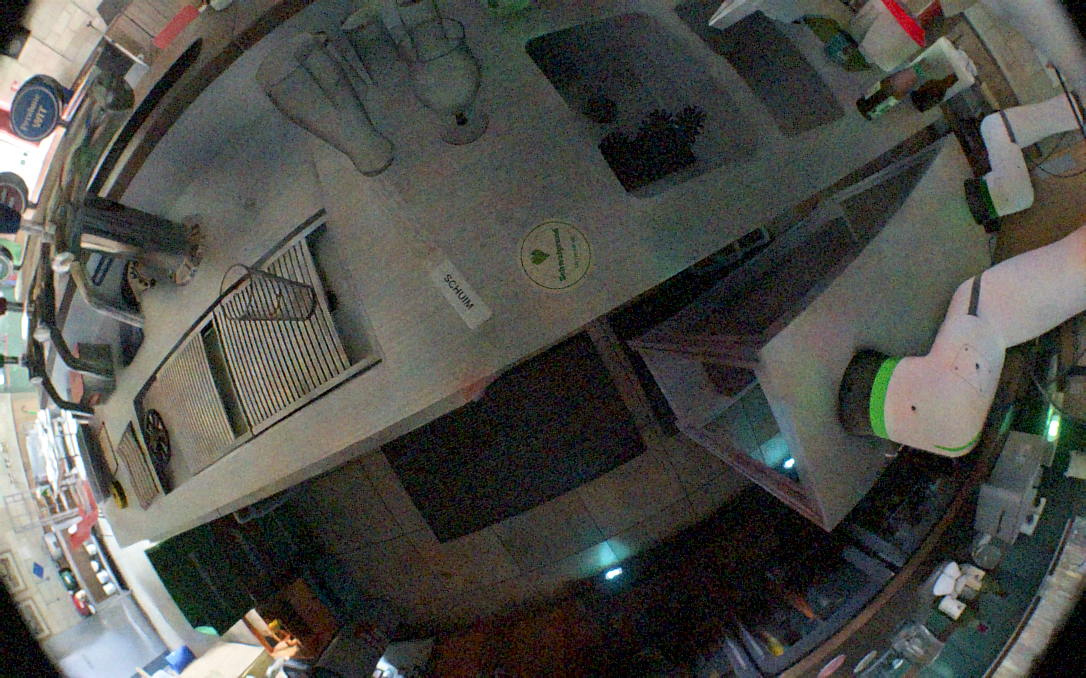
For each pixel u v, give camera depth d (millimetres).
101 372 175
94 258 289
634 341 1158
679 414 1140
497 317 404
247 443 391
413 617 1215
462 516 1251
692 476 1265
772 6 217
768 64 535
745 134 438
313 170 417
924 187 444
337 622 942
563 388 1284
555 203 412
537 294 405
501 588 1232
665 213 411
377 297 405
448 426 1275
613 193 413
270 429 393
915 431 260
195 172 408
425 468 1264
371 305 405
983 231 441
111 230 212
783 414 437
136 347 391
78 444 340
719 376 1050
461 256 408
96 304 131
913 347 422
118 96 111
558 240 407
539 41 444
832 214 1177
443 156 416
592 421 1276
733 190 414
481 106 421
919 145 1383
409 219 405
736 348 491
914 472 805
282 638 812
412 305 405
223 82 307
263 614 827
